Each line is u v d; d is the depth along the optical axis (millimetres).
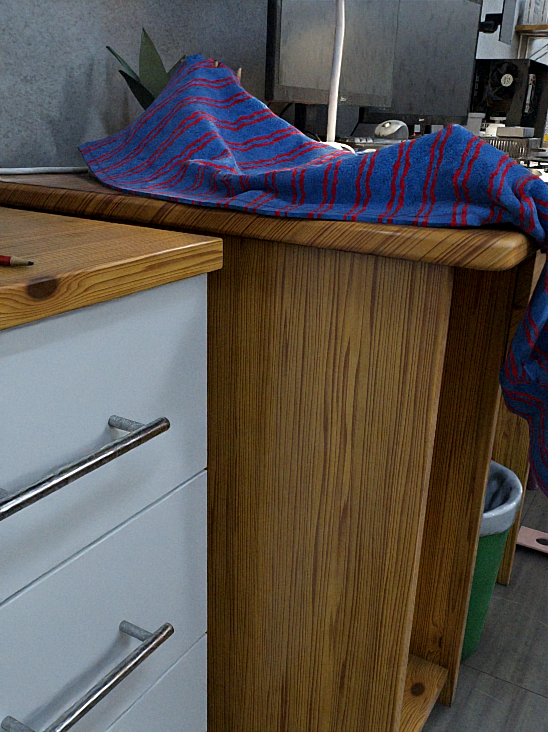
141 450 615
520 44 3095
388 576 715
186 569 719
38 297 462
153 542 659
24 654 541
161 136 839
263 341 713
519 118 2354
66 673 589
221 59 1331
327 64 1193
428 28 1664
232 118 883
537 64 2505
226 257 707
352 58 1281
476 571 1066
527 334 651
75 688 603
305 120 1299
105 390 560
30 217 700
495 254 555
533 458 704
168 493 670
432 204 615
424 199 621
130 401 589
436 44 1708
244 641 849
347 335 662
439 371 635
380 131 1541
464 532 965
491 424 902
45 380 503
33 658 551
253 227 658
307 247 658
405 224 602
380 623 737
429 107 1758
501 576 1341
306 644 799
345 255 641
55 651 571
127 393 584
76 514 560
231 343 734
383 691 761
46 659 564
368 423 677
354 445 692
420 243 581
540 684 1110
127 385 582
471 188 590
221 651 875
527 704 1071
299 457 731
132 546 632
